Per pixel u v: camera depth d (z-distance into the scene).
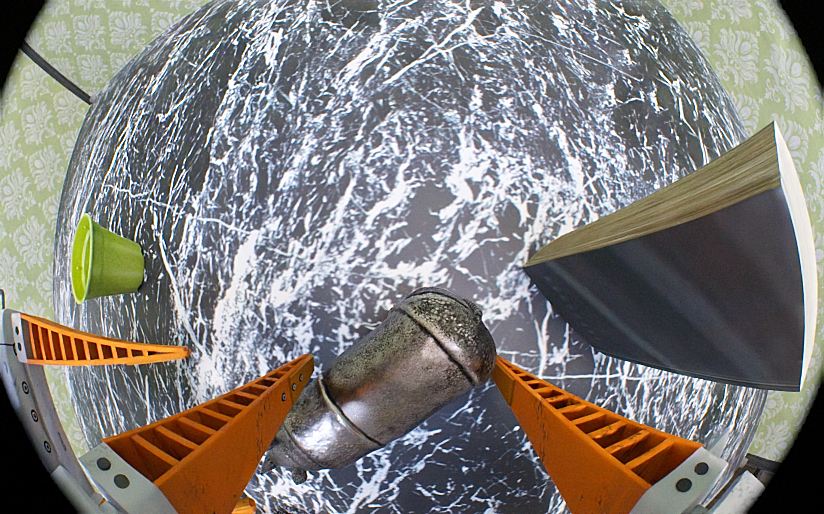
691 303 0.056
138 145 0.239
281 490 0.153
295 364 0.113
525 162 0.200
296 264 0.193
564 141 0.203
